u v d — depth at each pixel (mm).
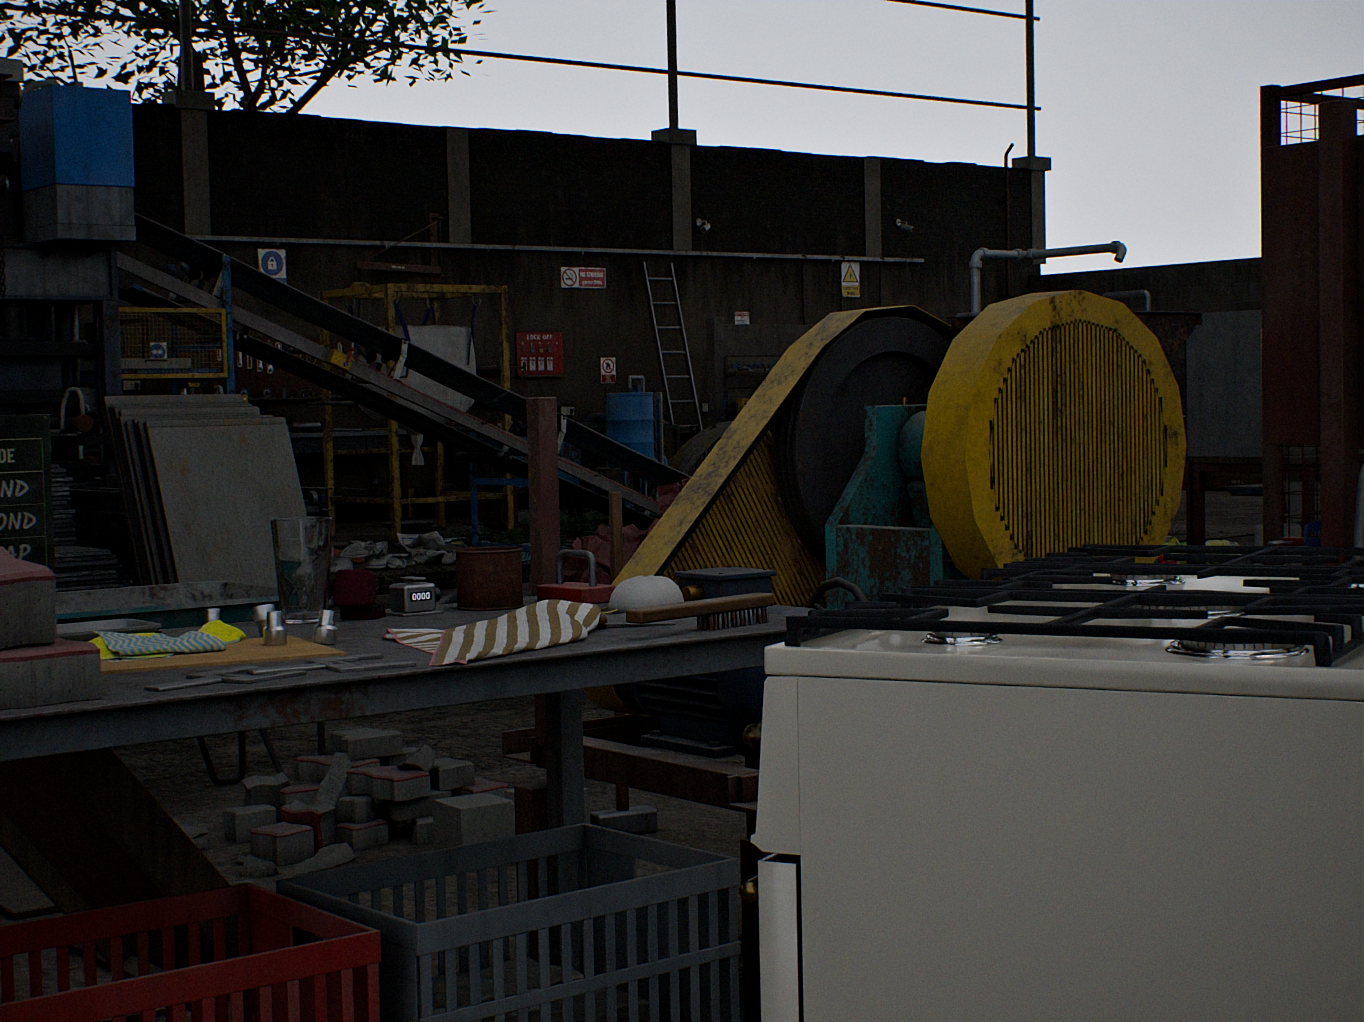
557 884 3223
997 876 1685
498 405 13771
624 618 2894
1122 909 1639
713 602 2815
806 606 4263
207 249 12322
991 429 3734
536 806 3878
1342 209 3770
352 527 19459
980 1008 1699
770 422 4093
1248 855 1591
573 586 3244
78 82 10706
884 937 1734
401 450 18391
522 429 14117
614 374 22943
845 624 1754
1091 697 1640
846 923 1750
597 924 3236
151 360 11958
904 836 1721
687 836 5350
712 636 2750
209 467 8451
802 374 4101
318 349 12633
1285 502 14265
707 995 3042
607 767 3693
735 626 2850
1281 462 6631
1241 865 1594
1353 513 3818
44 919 2711
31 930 2701
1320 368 3821
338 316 12897
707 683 3614
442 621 3018
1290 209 3913
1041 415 3813
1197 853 1609
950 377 3768
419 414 13233
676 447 19852
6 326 11000
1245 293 24307
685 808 5718
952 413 3734
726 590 3650
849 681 1735
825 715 1747
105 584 8770
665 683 3705
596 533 10736
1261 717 1580
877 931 1737
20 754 2202
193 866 3083
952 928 1706
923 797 1711
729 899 2971
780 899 1779
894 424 4171
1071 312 3854
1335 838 1560
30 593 2253
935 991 1716
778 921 1781
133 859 3058
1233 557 2321
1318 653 1576
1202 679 1600
